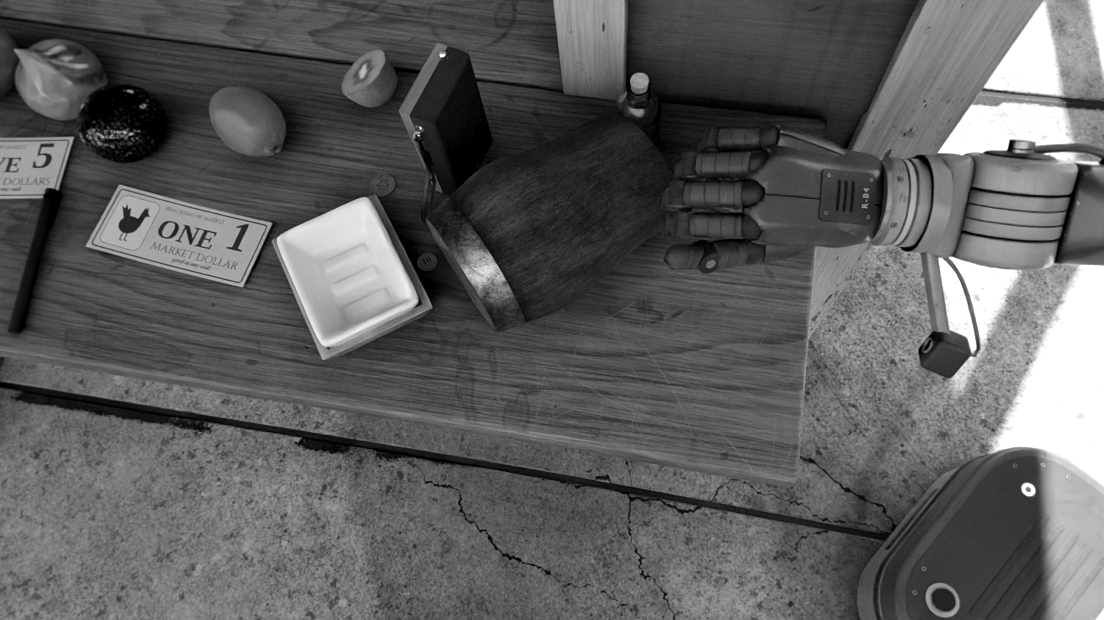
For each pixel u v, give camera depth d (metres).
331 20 0.828
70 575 1.555
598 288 0.705
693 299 0.696
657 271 0.708
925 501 1.410
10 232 0.762
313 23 0.828
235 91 0.730
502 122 0.774
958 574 1.234
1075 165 0.529
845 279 1.054
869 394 1.582
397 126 0.779
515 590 1.492
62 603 1.538
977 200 0.537
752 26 0.672
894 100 0.707
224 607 1.516
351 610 1.499
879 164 0.546
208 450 1.625
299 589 1.518
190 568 1.545
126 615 1.523
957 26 0.616
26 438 1.659
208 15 0.839
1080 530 1.246
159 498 1.597
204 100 0.803
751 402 0.660
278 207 0.755
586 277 0.623
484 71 0.795
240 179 0.768
